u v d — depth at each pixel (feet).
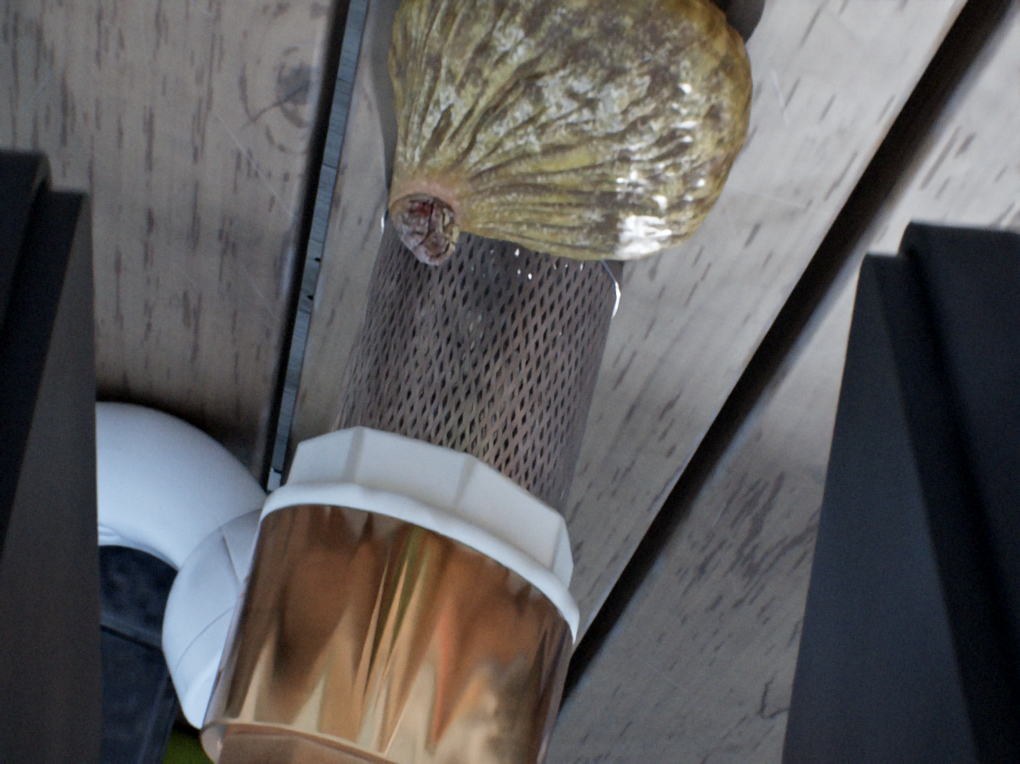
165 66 1.120
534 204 0.979
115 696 1.540
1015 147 0.956
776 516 1.338
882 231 1.045
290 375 8.406
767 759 1.705
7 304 0.325
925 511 0.313
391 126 1.101
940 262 0.349
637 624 1.554
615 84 0.911
